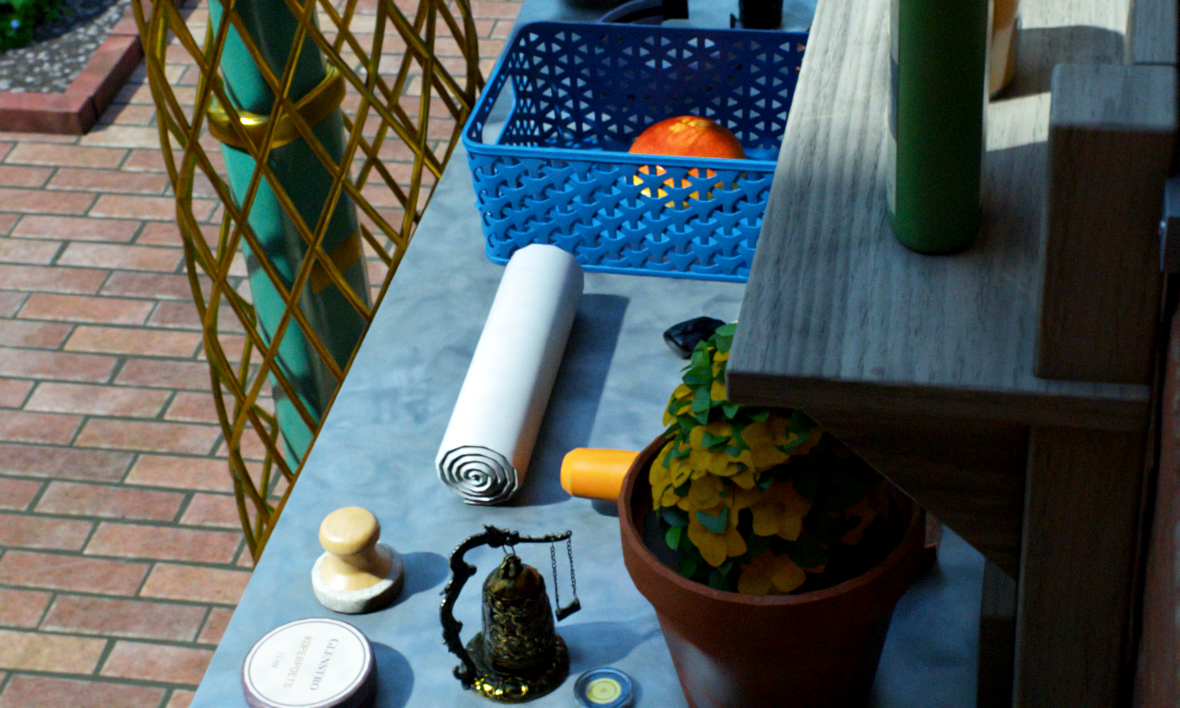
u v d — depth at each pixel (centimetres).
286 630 135.0
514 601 130.0
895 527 123.3
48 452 294.8
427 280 169.8
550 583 140.8
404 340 163.6
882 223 112.9
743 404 104.9
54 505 285.4
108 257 332.6
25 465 292.8
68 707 255.5
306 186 202.6
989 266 109.1
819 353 104.3
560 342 155.7
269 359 203.0
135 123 365.2
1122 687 124.4
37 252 335.2
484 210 168.0
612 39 178.3
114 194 347.5
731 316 163.0
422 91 188.1
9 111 363.1
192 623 265.4
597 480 142.7
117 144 359.7
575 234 167.2
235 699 134.5
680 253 166.0
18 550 279.1
